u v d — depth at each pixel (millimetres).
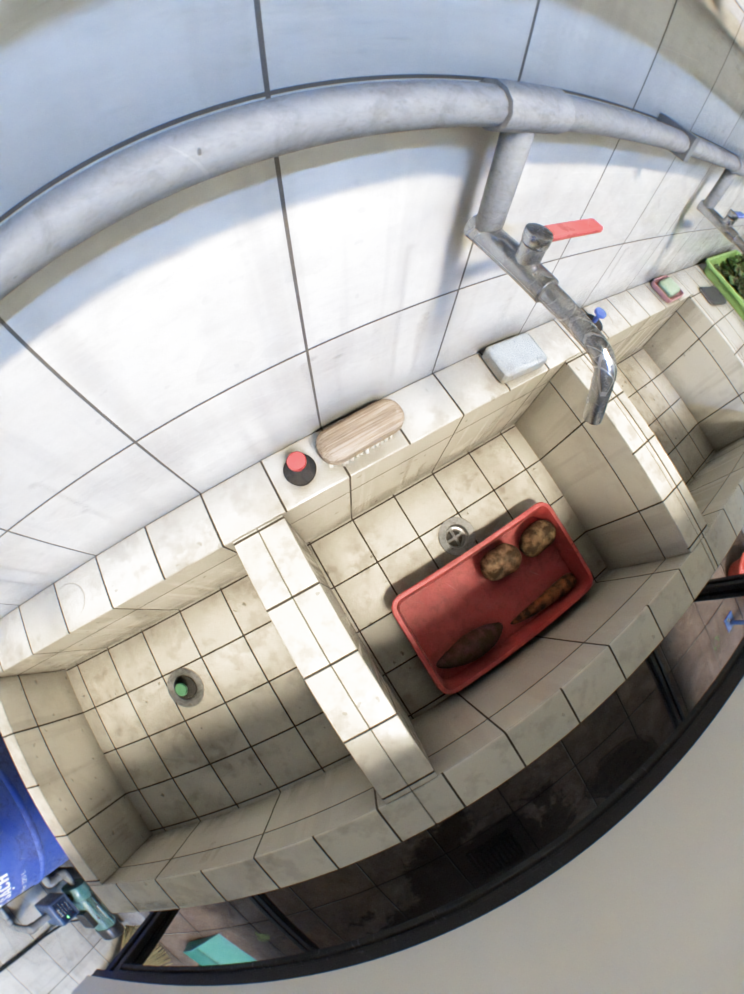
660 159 282
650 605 461
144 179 109
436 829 978
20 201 102
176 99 108
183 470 430
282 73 120
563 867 270
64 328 187
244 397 378
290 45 104
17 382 191
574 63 144
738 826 142
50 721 468
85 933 486
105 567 466
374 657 679
